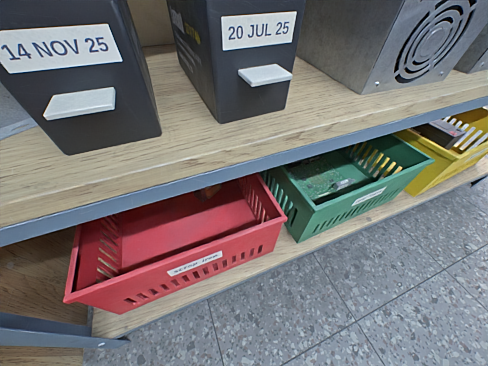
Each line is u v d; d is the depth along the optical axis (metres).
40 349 0.313
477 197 0.672
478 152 0.506
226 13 0.108
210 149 0.136
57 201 0.116
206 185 0.156
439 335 0.422
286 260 0.435
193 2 0.122
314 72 0.234
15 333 0.202
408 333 0.423
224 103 0.146
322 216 0.386
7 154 0.131
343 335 0.420
